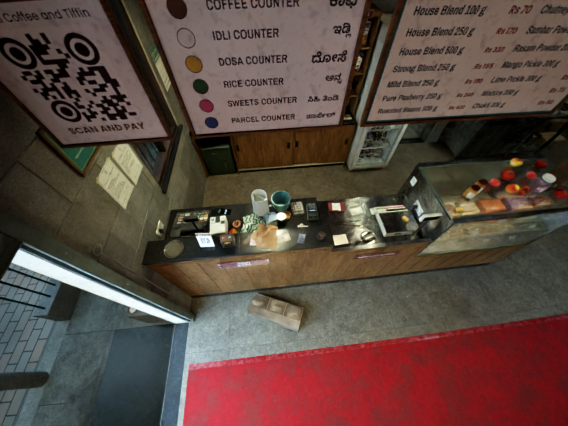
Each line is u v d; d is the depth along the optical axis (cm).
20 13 56.4
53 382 216.1
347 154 363.6
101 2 56.3
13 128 89.7
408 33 70.0
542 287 266.7
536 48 77.4
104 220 136.1
